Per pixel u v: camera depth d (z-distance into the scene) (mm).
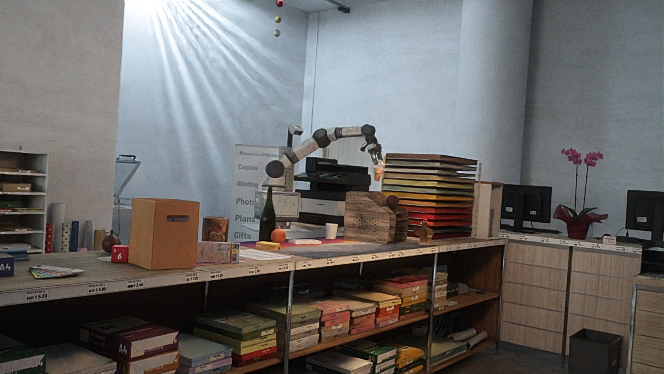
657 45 7049
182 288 2806
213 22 8747
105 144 4894
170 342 2117
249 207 7247
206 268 2189
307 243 3205
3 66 4225
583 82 7556
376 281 3504
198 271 2124
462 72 7665
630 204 4330
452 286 4251
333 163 4550
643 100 7126
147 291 2651
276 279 3328
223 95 8991
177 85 8308
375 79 9524
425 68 8968
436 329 4659
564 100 7695
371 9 9609
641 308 3493
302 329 2697
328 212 4162
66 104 4609
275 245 2851
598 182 7414
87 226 4719
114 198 5205
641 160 7122
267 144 9817
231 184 9237
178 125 8365
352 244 3348
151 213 2073
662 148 6988
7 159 4275
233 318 2545
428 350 3627
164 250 2092
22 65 4328
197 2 8491
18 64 4305
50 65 4491
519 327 4462
